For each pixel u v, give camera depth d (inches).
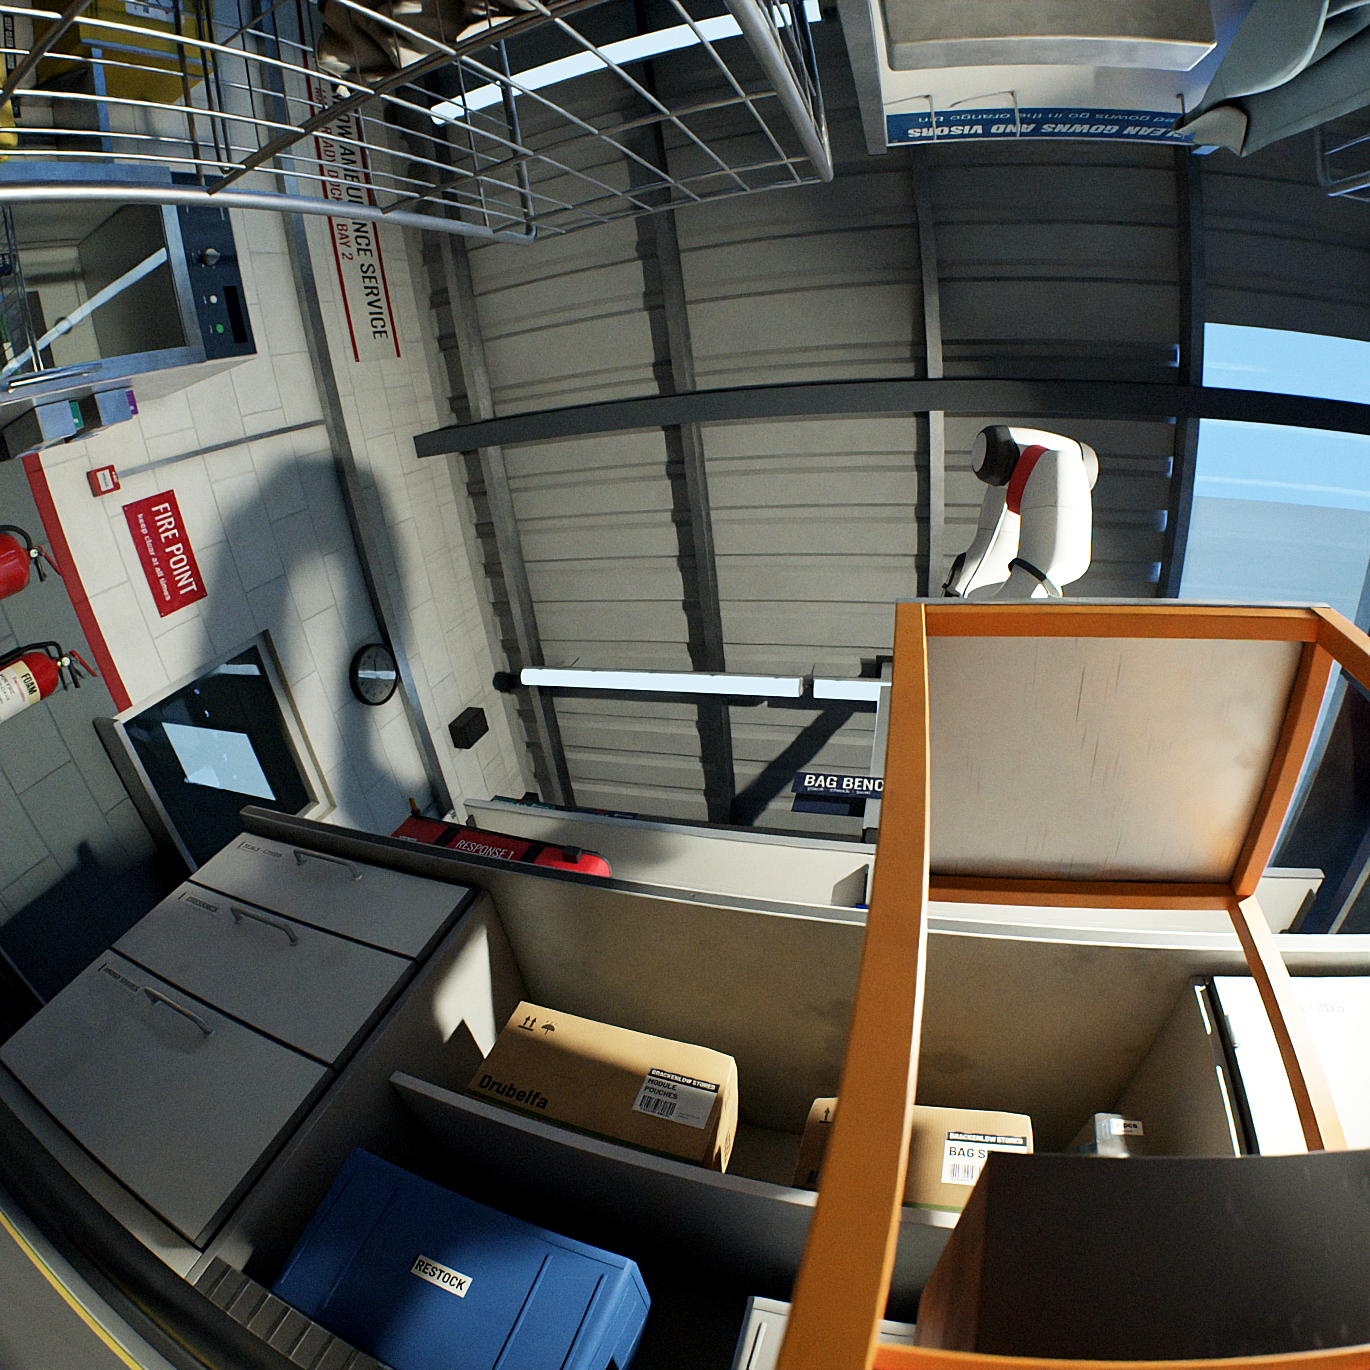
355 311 108.33
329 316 103.09
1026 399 88.43
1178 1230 7.00
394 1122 35.65
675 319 109.47
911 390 94.23
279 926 40.86
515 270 119.29
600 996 47.67
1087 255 84.82
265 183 84.43
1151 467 97.81
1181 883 25.65
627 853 80.98
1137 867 26.30
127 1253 23.26
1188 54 13.25
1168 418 92.58
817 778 95.67
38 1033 33.79
